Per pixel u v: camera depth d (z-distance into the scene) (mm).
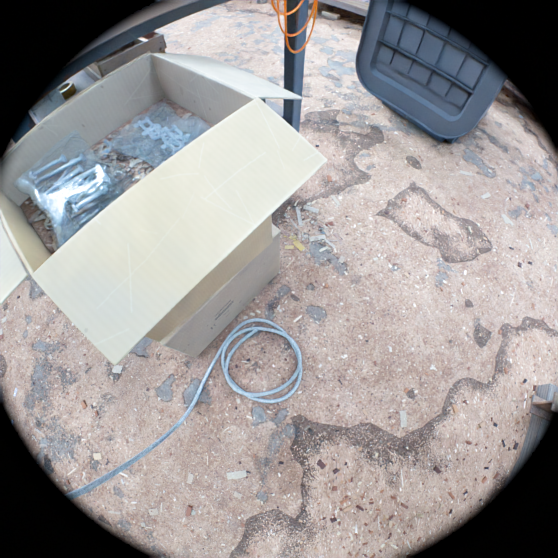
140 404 792
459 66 861
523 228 1063
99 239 245
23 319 888
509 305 924
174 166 276
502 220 1075
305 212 1073
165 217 264
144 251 253
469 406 784
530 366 822
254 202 290
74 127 368
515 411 761
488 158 1225
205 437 761
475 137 1285
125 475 710
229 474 722
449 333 885
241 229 280
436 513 657
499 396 793
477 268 983
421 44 917
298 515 681
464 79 881
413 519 654
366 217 1066
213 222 275
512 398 781
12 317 889
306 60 1532
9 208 303
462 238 1031
